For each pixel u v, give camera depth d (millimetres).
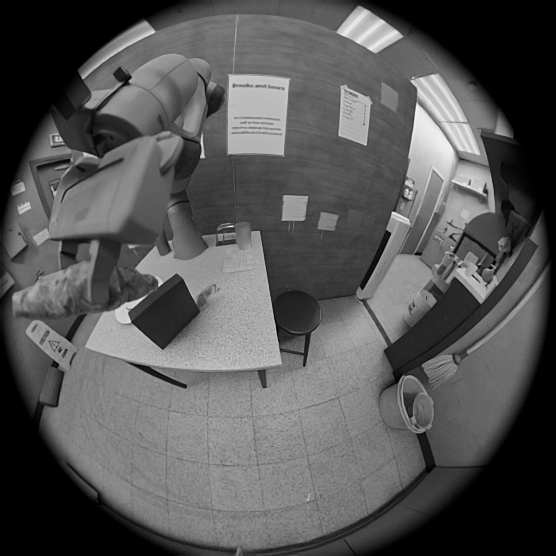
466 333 264
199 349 271
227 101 330
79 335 610
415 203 1655
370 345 976
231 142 470
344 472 317
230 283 442
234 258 550
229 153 504
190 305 308
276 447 483
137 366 358
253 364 260
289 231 837
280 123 437
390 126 392
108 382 486
